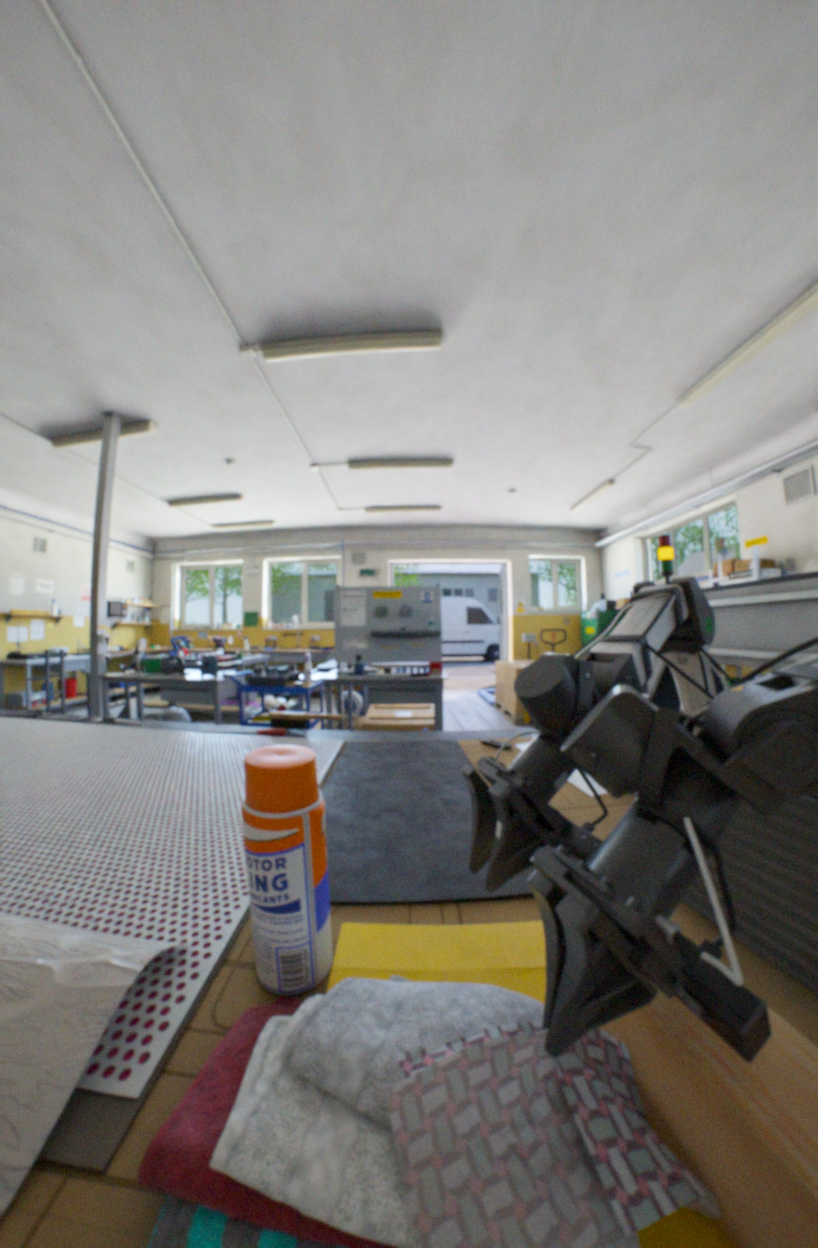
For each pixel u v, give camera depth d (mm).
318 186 1278
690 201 1255
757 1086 151
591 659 436
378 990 257
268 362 2408
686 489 4461
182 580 7566
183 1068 228
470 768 377
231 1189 151
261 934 303
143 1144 181
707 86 907
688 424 3018
